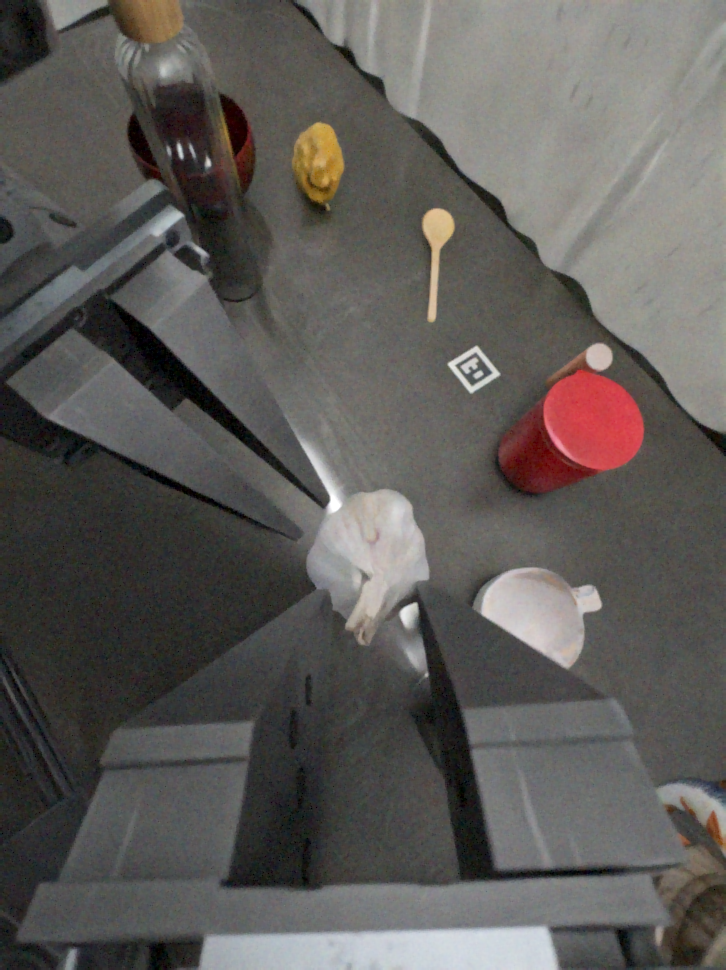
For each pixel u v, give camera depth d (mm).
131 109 516
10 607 365
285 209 493
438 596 127
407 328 464
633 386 466
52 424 136
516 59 401
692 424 459
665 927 233
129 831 56
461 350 462
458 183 522
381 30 513
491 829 52
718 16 275
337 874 333
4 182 108
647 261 404
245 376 135
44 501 390
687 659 395
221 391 132
